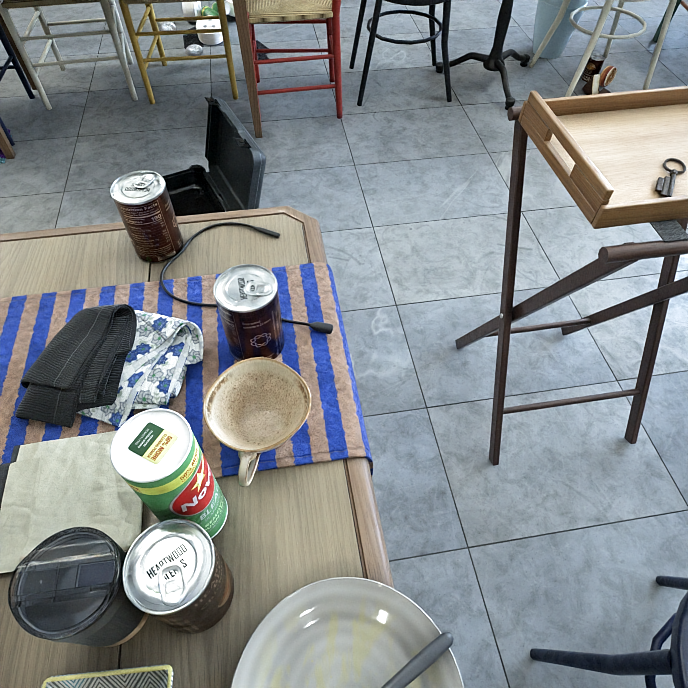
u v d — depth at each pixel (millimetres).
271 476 598
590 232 1979
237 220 863
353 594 508
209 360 689
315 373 678
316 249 823
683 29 3038
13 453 607
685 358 1632
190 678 481
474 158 2259
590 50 2375
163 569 431
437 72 2704
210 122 1965
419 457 1426
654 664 802
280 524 566
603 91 2501
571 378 1584
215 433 557
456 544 1289
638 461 1424
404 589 1227
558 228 1991
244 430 619
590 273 886
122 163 2218
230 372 607
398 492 1367
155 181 742
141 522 553
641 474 1401
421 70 2722
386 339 1667
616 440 1461
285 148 2293
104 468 589
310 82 2639
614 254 772
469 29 3019
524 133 1022
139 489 425
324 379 673
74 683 462
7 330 717
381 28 3016
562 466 1414
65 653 492
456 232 1973
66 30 2971
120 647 499
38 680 479
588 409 1520
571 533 1307
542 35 2722
